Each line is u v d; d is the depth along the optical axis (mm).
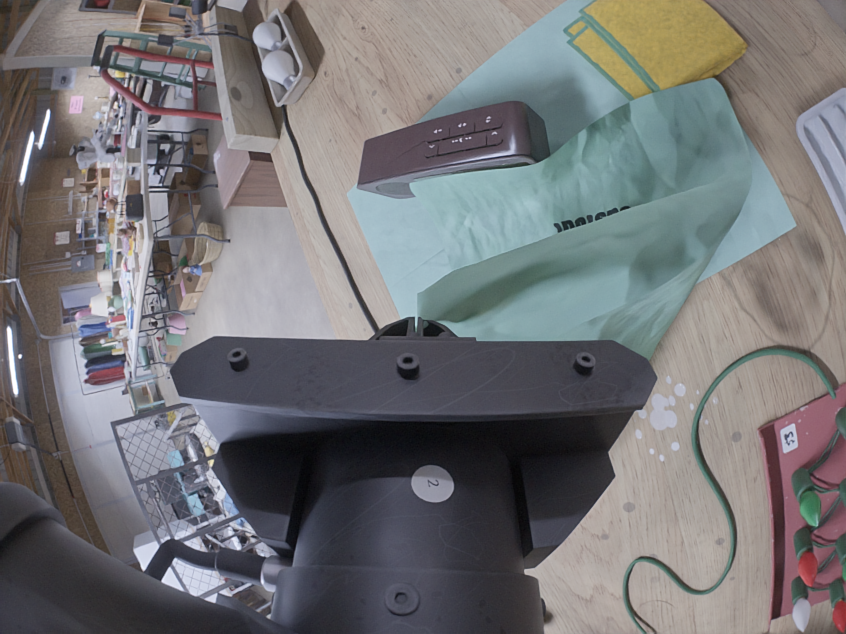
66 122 5204
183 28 2795
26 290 4679
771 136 171
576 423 81
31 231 5009
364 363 74
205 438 2710
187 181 2995
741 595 198
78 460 4510
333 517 65
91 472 4627
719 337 232
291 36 485
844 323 149
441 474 70
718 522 231
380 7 391
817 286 166
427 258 408
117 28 2067
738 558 210
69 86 4460
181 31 2552
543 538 71
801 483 158
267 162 1306
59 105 4634
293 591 52
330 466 78
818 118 126
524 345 79
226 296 2822
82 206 6312
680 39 192
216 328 3096
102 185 4730
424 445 76
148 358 5803
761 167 185
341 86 457
